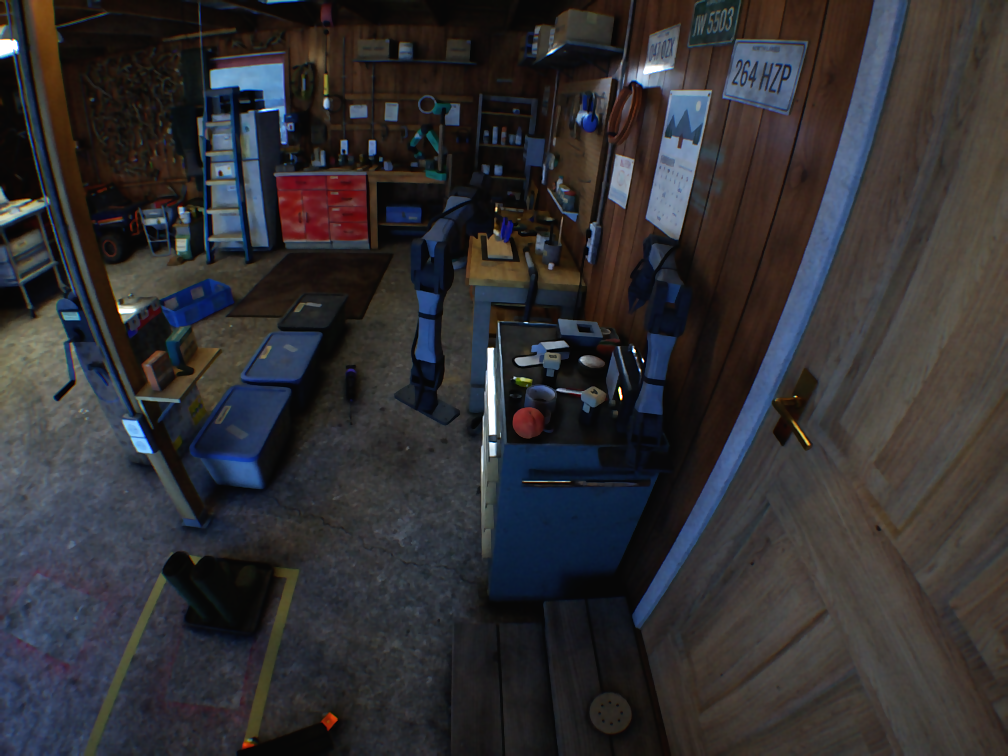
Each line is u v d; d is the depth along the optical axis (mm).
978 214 379
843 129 572
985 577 354
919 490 470
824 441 663
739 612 844
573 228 2670
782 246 777
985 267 377
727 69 918
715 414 1025
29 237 3052
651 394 1074
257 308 3634
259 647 1437
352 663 1463
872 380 566
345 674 1422
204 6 2997
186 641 1377
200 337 3176
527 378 1394
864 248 573
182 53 3751
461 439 2580
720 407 1004
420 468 2357
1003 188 341
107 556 1572
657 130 1373
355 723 1279
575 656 1269
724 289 997
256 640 1457
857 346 603
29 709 948
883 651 468
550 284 2292
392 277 4397
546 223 3205
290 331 2841
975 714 309
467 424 2693
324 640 1518
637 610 1356
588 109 2005
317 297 3306
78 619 1297
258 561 1749
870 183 548
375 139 4826
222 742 1114
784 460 760
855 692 504
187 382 1486
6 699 935
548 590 1615
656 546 1301
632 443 1105
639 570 1413
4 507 1588
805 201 702
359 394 2817
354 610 1648
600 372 1473
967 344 407
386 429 2578
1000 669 304
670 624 1147
